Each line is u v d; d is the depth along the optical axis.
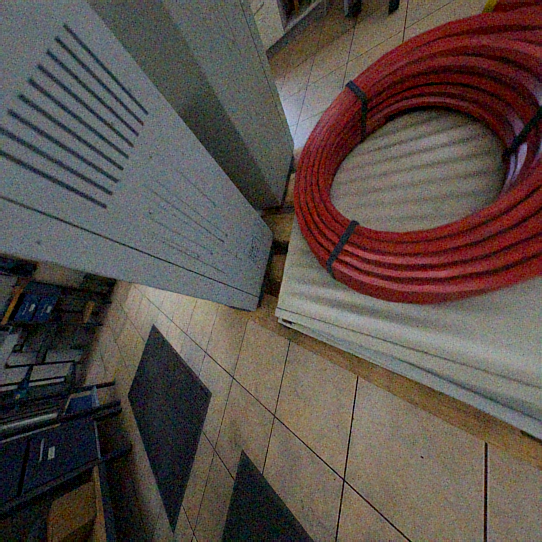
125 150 0.239
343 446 0.494
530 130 0.197
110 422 1.385
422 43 0.273
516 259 0.155
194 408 0.879
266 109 0.520
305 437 0.556
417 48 0.275
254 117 0.475
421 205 0.276
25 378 1.860
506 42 0.206
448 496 0.369
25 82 0.167
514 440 0.269
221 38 0.356
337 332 0.294
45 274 2.155
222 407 0.782
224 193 0.407
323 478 0.500
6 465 0.820
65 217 0.199
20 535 0.767
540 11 0.197
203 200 0.359
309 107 1.029
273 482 0.574
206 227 0.373
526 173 0.170
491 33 0.226
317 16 1.262
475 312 0.211
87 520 0.765
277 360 0.689
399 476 0.417
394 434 0.442
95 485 0.873
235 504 0.622
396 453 0.430
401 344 0.243
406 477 0.410
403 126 0.335
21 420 1.716
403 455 0.423
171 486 0.821
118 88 0.226
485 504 0.342
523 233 0.157
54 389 2.029
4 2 0.154
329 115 0.348
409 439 0.424
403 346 0.241
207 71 0.336
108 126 0.221
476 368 0.199
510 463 0.338
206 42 0.328
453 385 0.243
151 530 0.821
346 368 0.427
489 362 0.197
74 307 2.406
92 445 1.025
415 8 0.780
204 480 0.729
